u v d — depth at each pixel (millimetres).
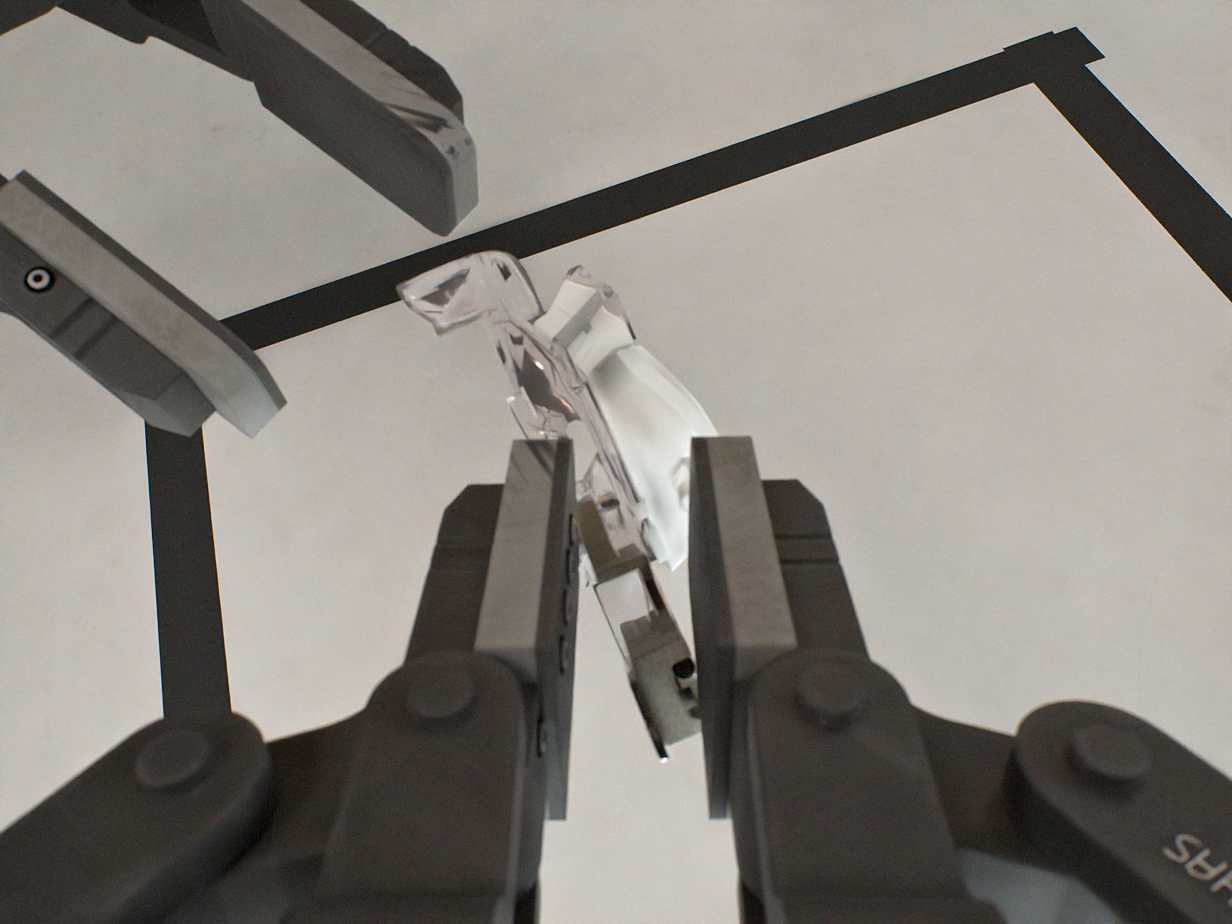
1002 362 434
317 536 443
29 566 458
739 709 81
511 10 616
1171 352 424
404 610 417
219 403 124
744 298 474
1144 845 63
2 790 404
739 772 80
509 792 68
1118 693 357
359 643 413
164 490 468
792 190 504
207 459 474
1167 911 60
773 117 533
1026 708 359
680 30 582
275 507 454
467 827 66
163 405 120
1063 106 505
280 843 71
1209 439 401
